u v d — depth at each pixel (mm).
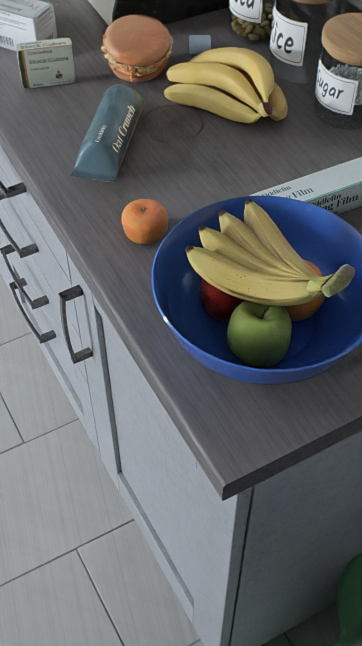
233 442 905
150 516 1530
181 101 1263
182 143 1222
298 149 1212
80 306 1296
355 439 963
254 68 1225
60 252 1273
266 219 961
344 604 1364
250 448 900
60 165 1193
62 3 1470
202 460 907
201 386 951
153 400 1141
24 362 2088
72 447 1935
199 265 915
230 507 955
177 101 1267
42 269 1481
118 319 1015
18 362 2088
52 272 1402
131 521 1819
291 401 938
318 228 1017
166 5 1394
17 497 1854
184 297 1000
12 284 1714
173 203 1142
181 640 1653
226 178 1173
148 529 1547
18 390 2035
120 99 1185
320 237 1021
